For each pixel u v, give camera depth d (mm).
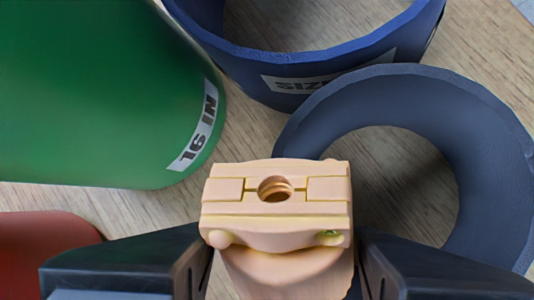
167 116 260
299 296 123
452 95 213
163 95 248
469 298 85
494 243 224
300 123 213
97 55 184
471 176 282
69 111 182
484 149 238
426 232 326
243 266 122
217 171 127
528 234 187
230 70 269
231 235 118
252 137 359
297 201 116
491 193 246
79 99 184
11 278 261
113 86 200
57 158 204
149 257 97
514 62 328
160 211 366
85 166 230
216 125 342
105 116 206
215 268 352
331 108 237
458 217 318
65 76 170
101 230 374
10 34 140
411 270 94
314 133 260
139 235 119
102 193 378
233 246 126
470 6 338
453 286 86
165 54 246
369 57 223
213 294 350
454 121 249
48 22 154
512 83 326
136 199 372
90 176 248
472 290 85
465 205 305
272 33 366
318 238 117
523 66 326
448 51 337
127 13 205
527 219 192
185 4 275
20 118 164
